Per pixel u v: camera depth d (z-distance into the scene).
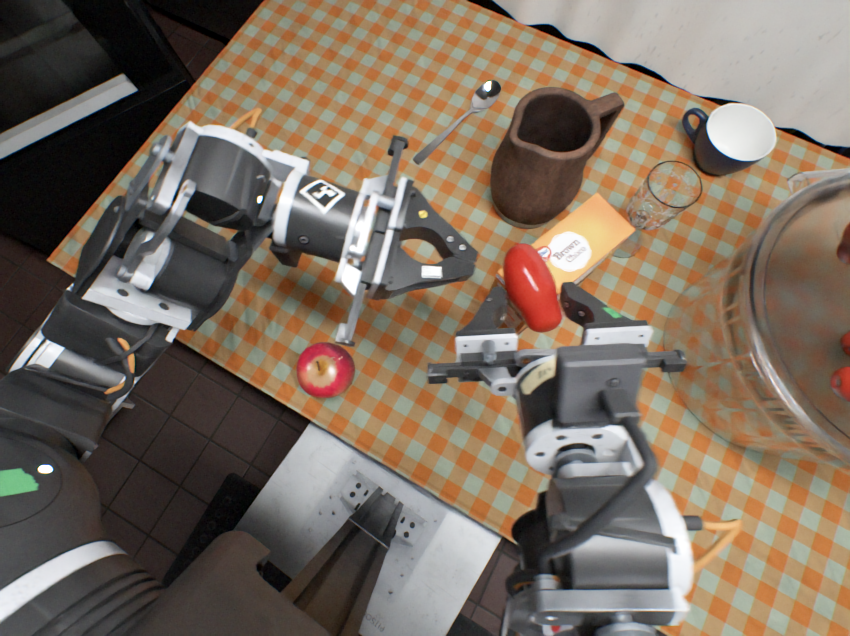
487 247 0.655
